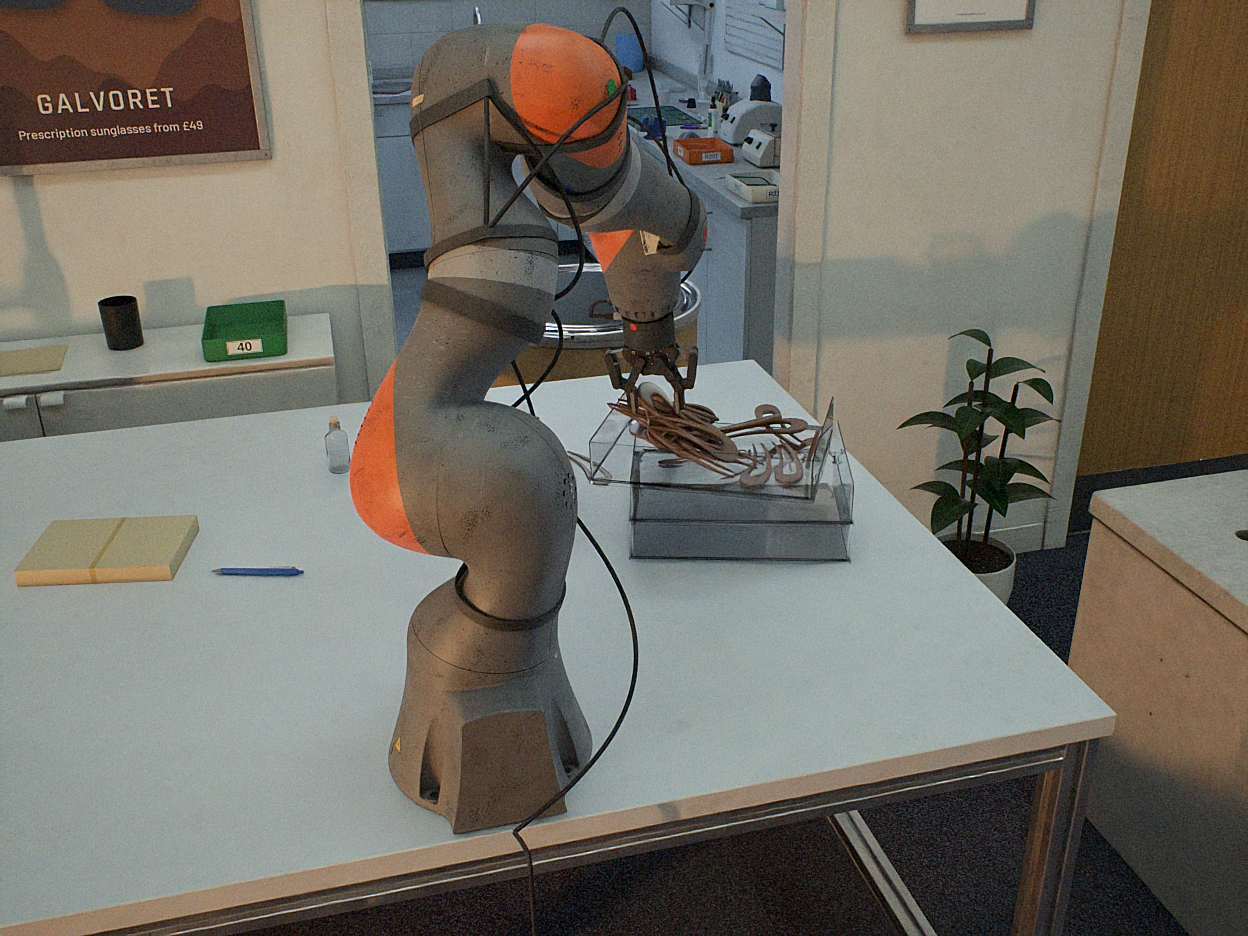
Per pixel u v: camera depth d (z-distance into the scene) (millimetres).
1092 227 3278
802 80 2919
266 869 1296
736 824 1441
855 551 1889
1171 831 2368
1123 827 2522
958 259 3235
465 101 1256
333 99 2689
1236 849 2192
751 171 4135
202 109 2623
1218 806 2225
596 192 1417
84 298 2735
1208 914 2290
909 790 1491
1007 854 2560
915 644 1658
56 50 2508
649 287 1674
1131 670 2430
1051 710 1523
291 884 1299
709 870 2532
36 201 2627
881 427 3396
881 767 1449
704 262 4412
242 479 2149
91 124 2582
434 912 2439
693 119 5308
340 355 2935
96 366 2573
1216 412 3737
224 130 2651
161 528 1931
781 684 1581
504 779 1322
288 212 2766
